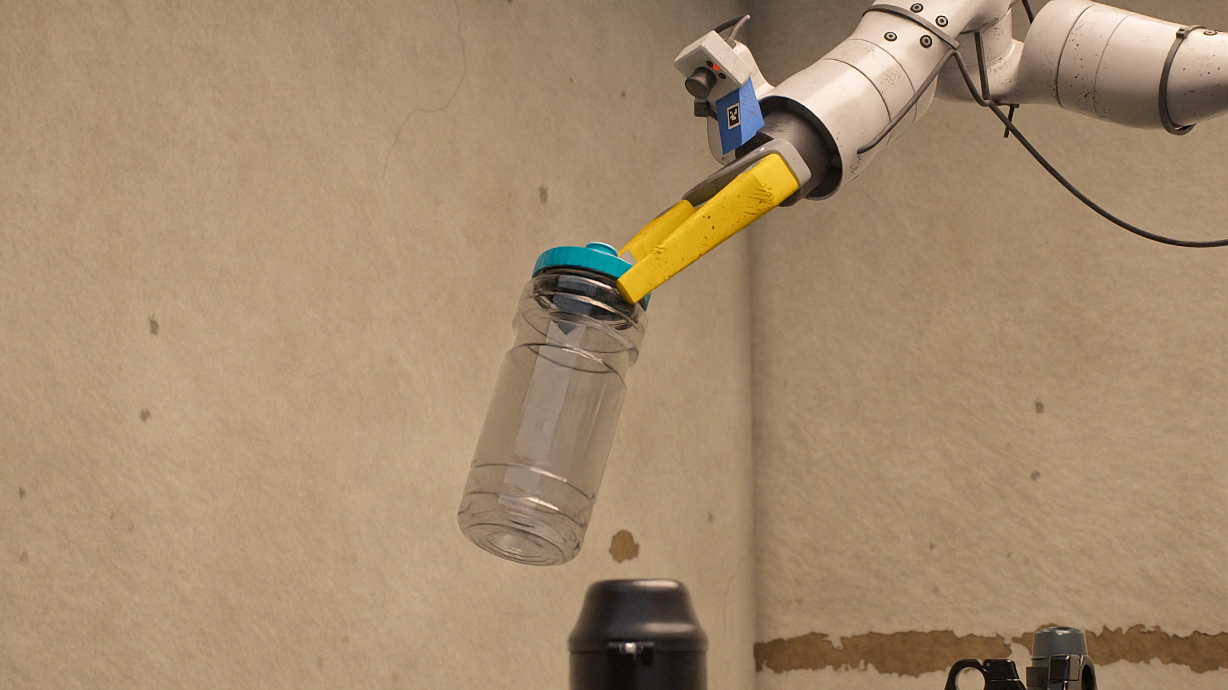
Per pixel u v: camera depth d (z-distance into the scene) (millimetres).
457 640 2214
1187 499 2405
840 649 2622
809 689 2639
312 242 2088
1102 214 1414
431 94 2258
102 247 1871
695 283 2647
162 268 1927
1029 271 2542
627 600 906
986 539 2533
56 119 1841
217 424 1966
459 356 2257
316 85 2113
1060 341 2511
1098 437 2471
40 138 1825
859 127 1356
